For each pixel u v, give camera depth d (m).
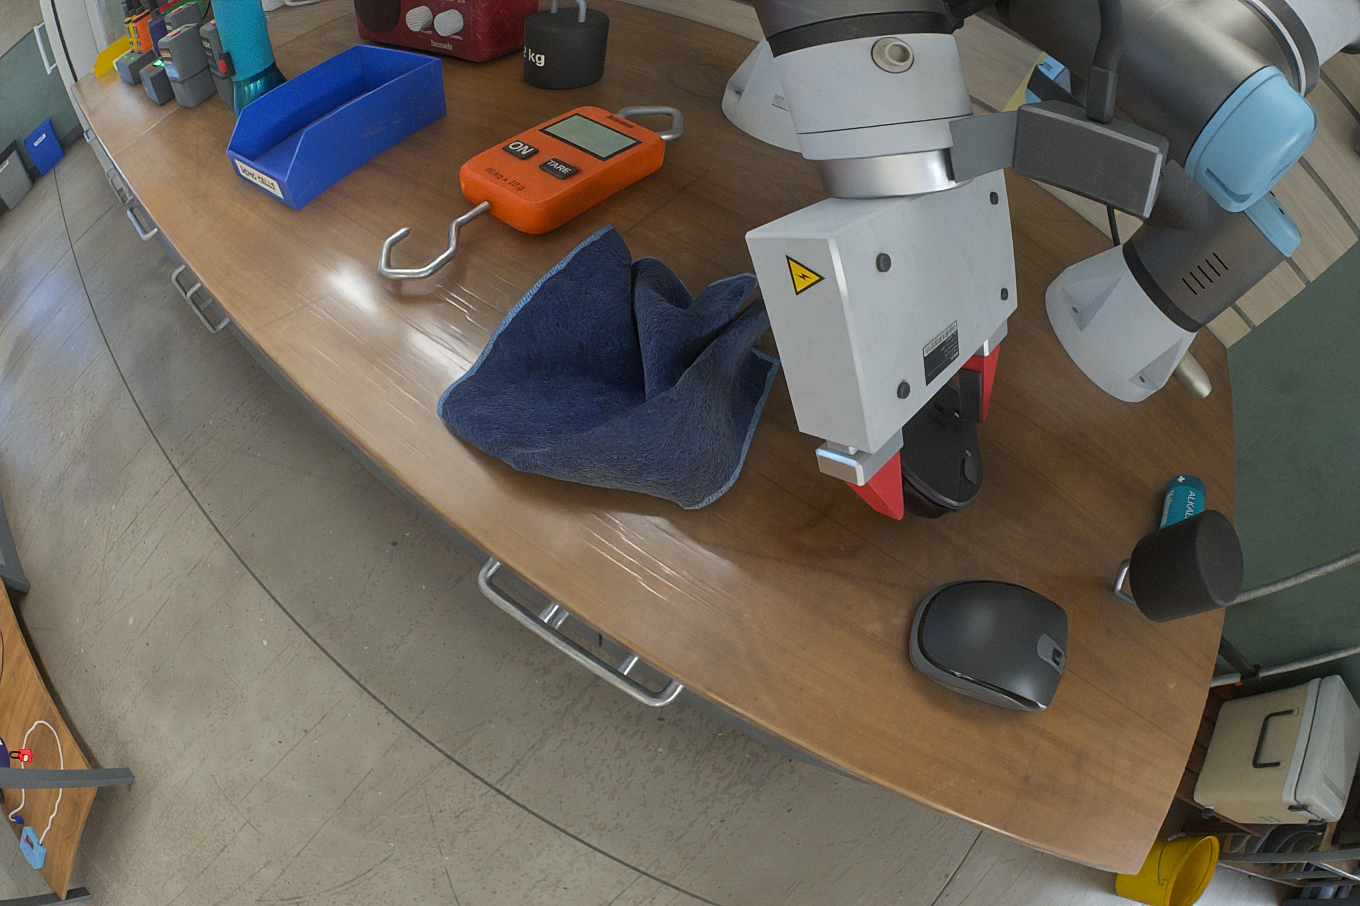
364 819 0.782
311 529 1.021
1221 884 0.858
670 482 0.235
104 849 0.434
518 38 0.398
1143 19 0.086
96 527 0.844
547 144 0.314
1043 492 0.298
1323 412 0.398
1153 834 0.208
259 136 0.297
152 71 0.300
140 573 0.849
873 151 0.146
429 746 0.892
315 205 0.299
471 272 0.293
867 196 0.162
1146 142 0.092
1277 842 0.759
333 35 0.430
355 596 0.987
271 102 0.282
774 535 0.259
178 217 0.277
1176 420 0.361
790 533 0.260
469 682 0.968
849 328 0.154
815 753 0.222
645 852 0.875
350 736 0.858
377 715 0.893
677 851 0.886
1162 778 0.227
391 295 0.278
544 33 0.334
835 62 0.130
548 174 0.300
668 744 0.987
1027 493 0.296
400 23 0.371
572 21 0.340
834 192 0.172
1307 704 0.549
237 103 0.287
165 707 0.737
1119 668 0.257
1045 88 0.274
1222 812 0.670
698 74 0.438
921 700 0.235
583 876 0.828
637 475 0.231
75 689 0.634
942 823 0.975
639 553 0.244
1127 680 0.254
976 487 0.240
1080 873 0.918
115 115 0.338
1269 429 0.484
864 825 0.958
